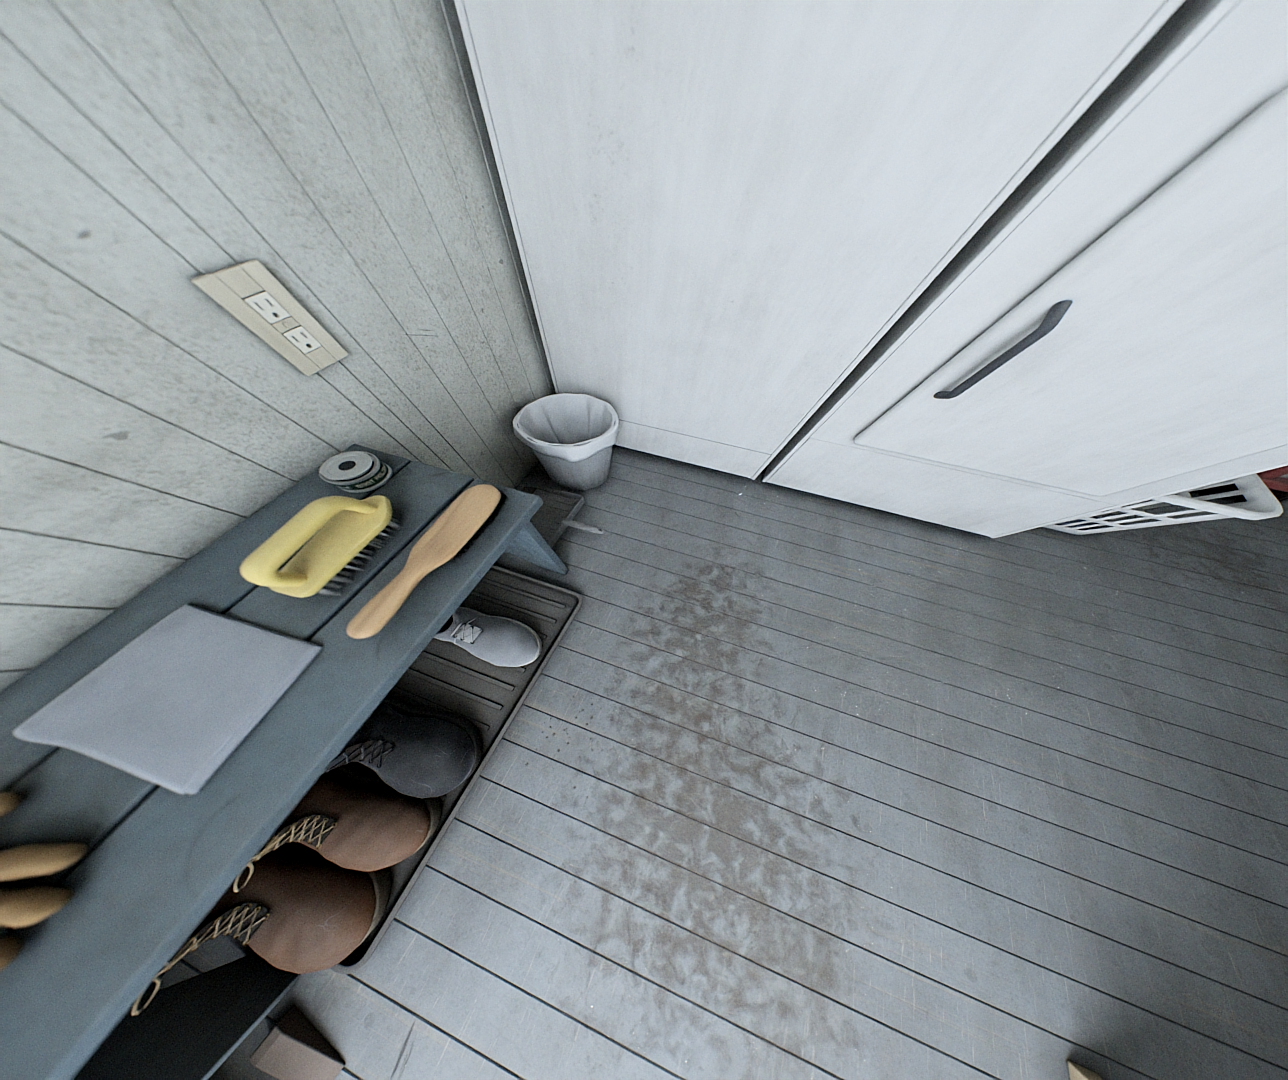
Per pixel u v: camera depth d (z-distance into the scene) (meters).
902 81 0.296
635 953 0.476
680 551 0.853
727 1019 0.446
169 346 0.284
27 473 0.252
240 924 0.414
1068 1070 0.427
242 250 0.296
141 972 0.198
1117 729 0.646
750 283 0.487
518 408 0.792
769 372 0.616
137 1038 0.362
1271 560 0.871
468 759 0.549
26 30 0.188
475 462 0.738
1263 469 0.500
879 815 0.567
